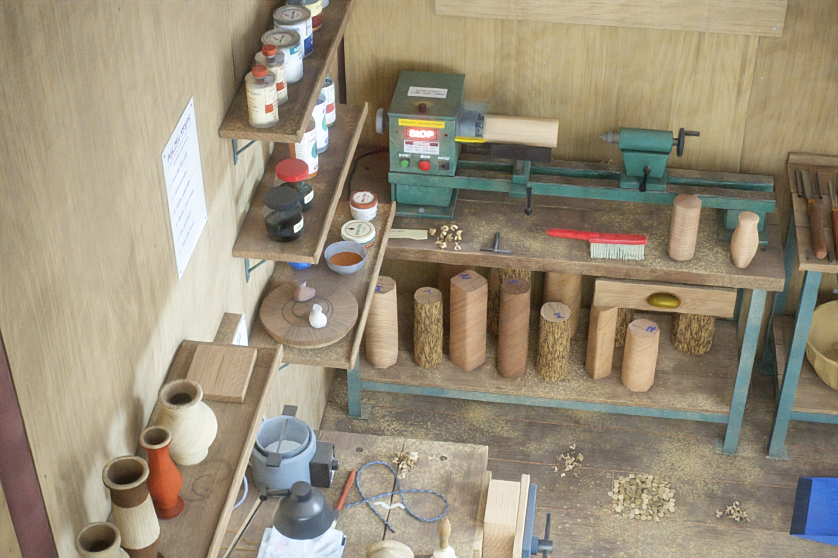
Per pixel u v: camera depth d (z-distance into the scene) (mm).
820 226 3867
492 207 4114
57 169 2061
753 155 4204
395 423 4454
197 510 2435
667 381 4337
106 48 2222
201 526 2406
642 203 4122
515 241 3981
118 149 2322
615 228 4025
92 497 2337
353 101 4301
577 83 4143
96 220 2246
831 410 4167
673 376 4355
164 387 2466
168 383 2475
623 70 4093
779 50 3975
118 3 2259
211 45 2827
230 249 3124
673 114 4159
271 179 3354
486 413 4486
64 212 2104
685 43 4007
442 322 4324
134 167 2413
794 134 4137
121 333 2419
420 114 3904
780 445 4276
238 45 3040
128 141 2369
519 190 3919
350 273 3548
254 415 2623
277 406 3772
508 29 4067
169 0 2526
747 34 3943
